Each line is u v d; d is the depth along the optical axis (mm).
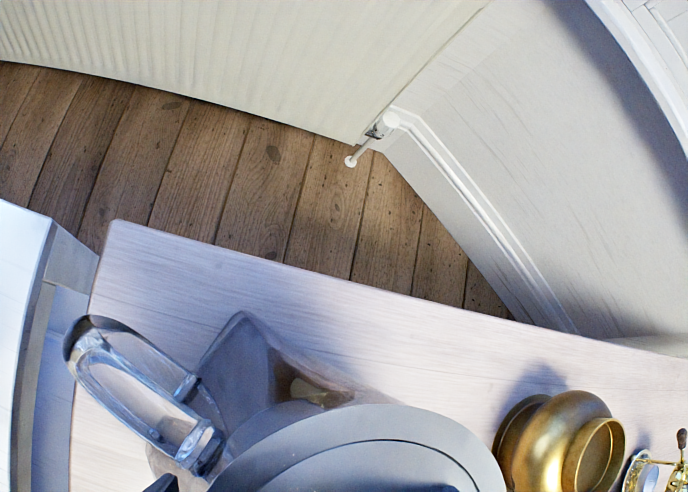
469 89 810
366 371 243
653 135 555
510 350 285
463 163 984
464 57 736
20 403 177
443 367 262
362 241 1086
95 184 856
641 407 344
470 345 272
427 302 267
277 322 229
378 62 656
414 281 1121
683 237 619
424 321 263
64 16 540
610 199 721
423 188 1133
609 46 512
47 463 458
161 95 951
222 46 656
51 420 480
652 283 751
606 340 1015
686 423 391
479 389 269
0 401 158
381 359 248
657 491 350
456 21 517
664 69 458
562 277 981
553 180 810
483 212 1029
